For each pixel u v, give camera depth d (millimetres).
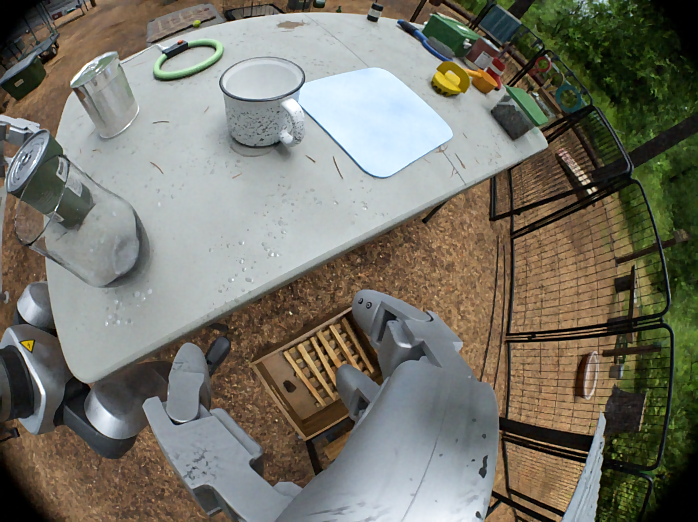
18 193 64
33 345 97
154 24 919
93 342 147
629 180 526
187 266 205
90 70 109
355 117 306
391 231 1141
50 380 97
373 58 380
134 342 167
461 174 339
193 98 252
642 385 1574
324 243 249
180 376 67
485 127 415
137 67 238
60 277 143
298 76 214
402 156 308
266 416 781
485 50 439
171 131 232
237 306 215
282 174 257
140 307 179
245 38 315
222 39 302
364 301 135
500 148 408
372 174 285
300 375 787
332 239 253
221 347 787
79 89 104
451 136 356
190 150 234
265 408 790
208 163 236
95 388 160
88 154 185
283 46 328
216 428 52
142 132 219
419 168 315
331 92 310
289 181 257
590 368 1411
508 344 1148
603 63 2748
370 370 858
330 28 389
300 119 212
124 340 163
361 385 133
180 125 237
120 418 160
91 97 126
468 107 420
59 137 164
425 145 328
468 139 377
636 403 1087
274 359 823
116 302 169
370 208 275
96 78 112
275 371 811
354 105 313
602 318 1766
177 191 219
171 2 1321
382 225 274
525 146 462
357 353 892
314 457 590
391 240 1128
